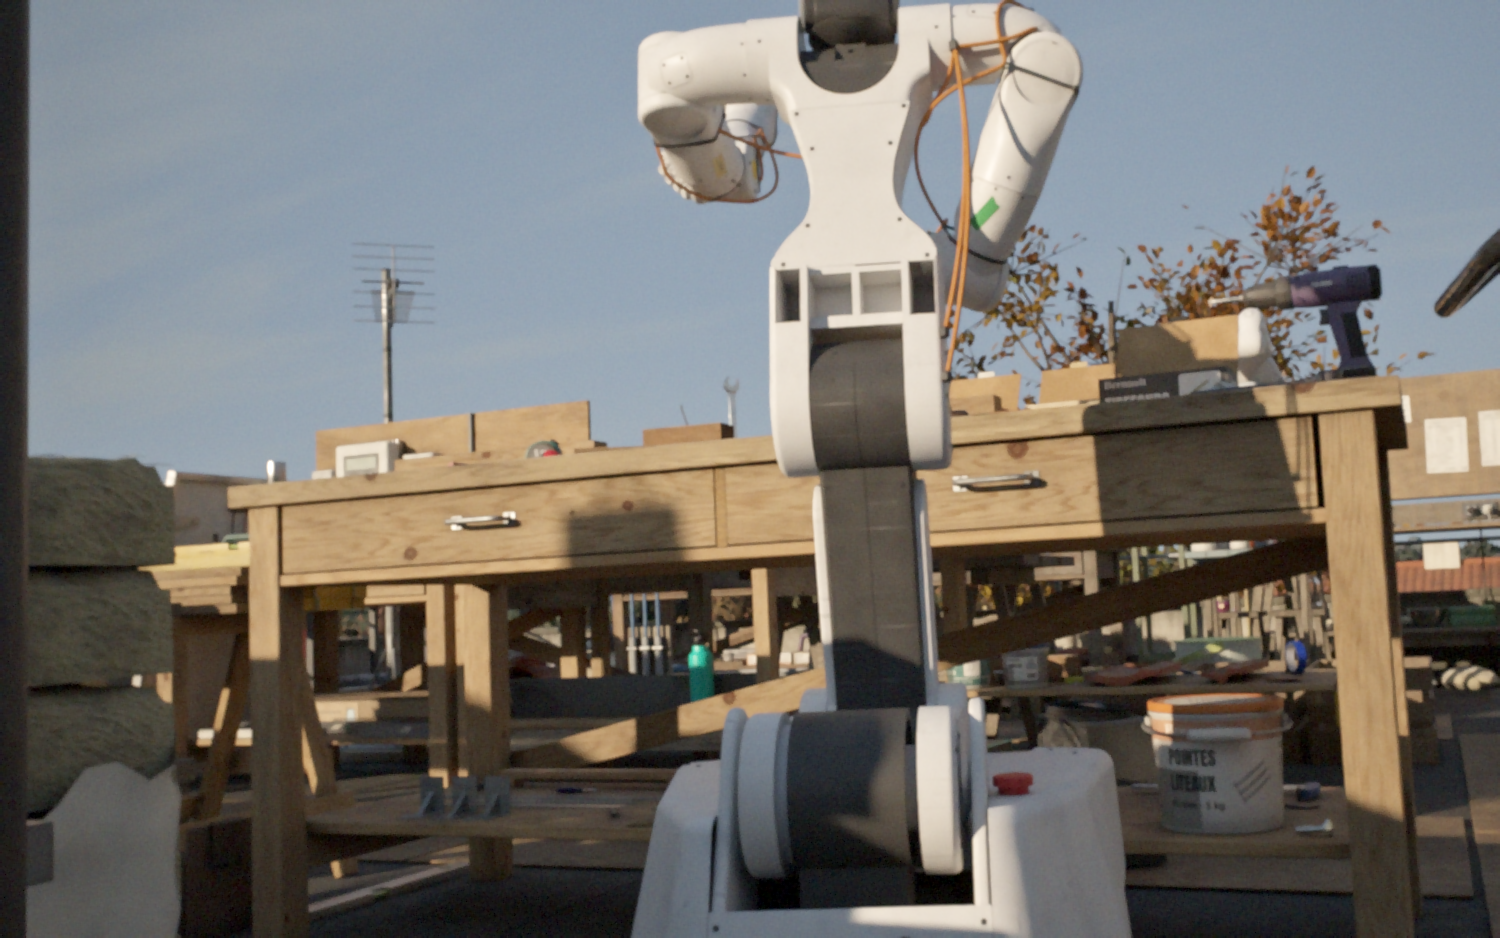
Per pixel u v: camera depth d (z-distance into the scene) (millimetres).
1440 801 3556
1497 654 7557
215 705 5382
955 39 1631
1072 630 2674
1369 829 1818
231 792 4971
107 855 1092
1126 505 1966
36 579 1094
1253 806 2003
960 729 1418
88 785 1085
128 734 1145
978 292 1734
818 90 1641
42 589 1093
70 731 1098
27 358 749
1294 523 1882
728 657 8880
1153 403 1943
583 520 2304
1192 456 1936
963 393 2623
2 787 714
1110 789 1615
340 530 2496
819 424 1541
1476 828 3105
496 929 2575
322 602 3168
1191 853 1971
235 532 5337
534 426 5354
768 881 1672
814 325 1584
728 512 2203
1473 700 6341
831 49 1682
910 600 1604
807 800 1246
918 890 1450
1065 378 2556
